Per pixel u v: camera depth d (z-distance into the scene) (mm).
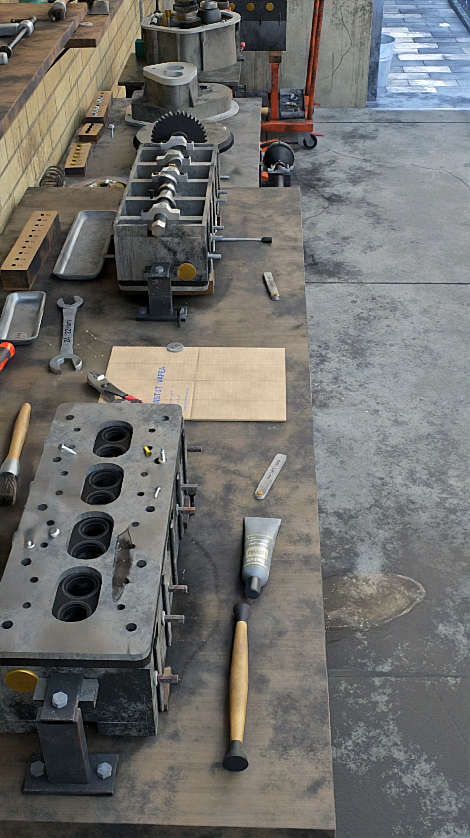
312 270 3766
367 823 1844
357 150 4855
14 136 2198
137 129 2779
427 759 1958
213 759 966
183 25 3262
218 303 1749
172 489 1115
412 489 2661
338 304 3537
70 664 913
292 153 2793
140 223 1680
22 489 1320
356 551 2461
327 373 3153
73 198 2162
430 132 5060
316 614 1124
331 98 5381
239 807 922
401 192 4399
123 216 1688
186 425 1438
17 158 2226
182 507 1157
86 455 1153
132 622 933
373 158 4759
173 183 1794
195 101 2805
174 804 926
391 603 2312
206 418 1445
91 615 941
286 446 1392
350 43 5201
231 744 962
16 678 922
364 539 2498
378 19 5240
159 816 916
